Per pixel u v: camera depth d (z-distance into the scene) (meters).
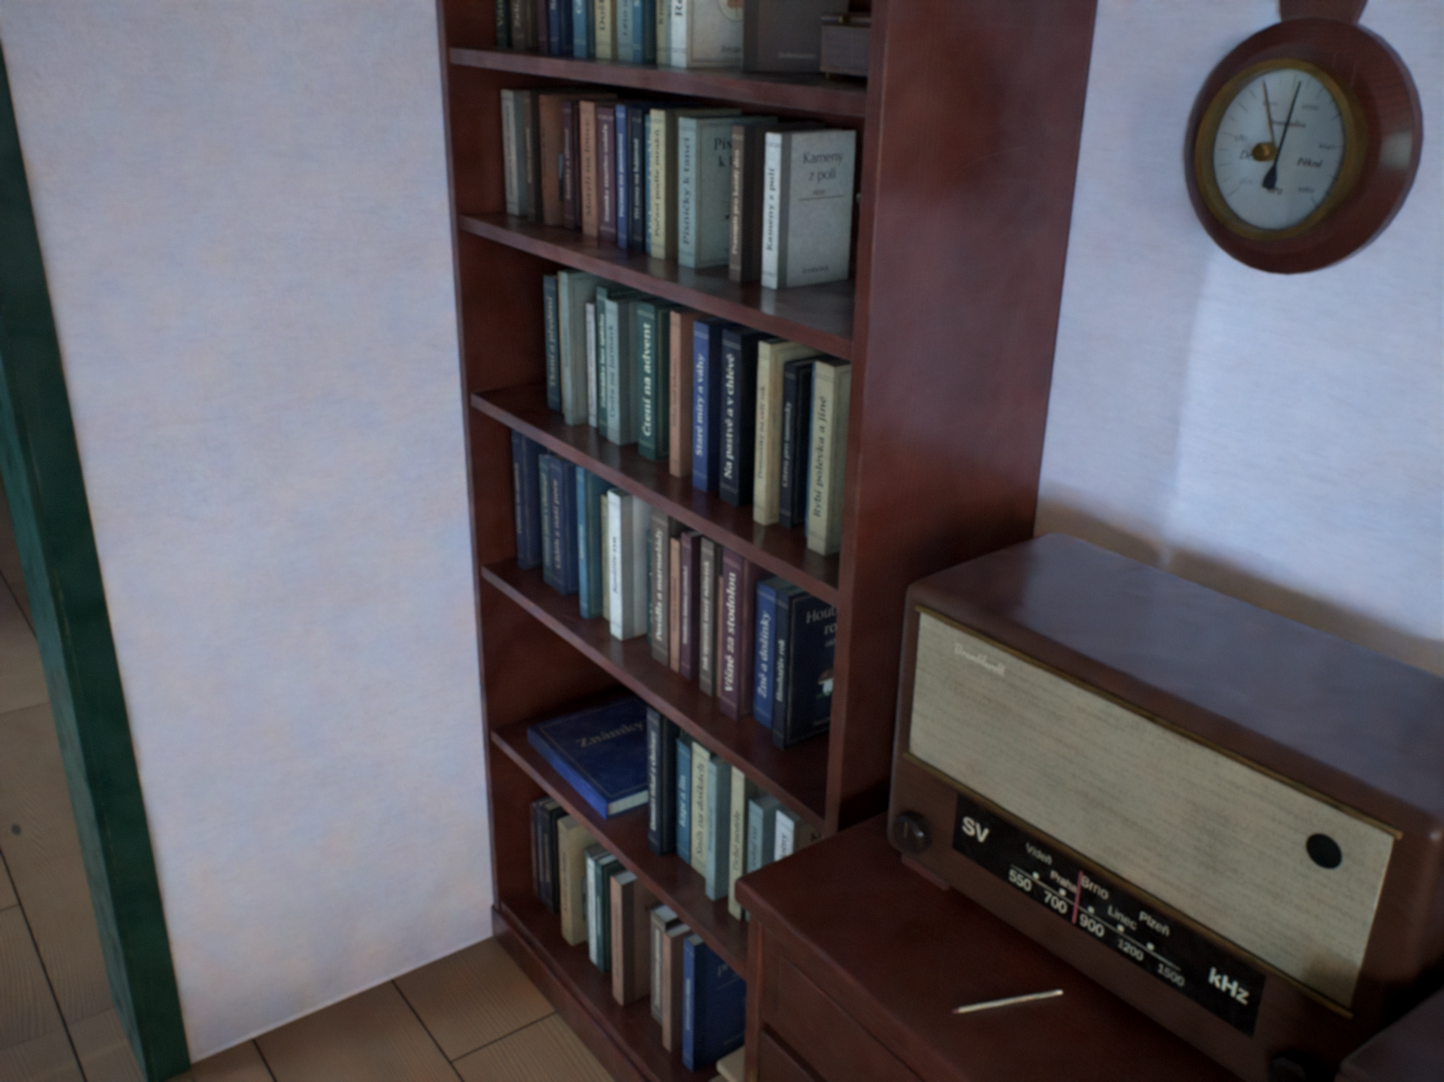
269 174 1.703
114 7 1.539
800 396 1.428
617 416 1.728
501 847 2.275
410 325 1.887
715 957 1.904
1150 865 1.023
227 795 1.959
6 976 2.247
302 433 1.844
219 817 1.963
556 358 1.842
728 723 1.631
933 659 1.158
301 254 1.761
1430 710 0.974
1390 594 1.145
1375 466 1.131
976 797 1.153
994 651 1.098
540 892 2.311
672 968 1.935
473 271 1.889
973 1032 1.073
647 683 1.720
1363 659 1.047
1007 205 1.256
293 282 1.767
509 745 2.133
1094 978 1.103
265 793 1.996
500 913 2.314
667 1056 1.987
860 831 1.326
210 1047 2.087
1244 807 0.944
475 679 2.159
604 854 2.112
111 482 1.712
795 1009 1.235
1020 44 1.197
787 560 1.402
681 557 1.683
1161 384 1.288
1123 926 1.062
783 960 1.233
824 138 1.407
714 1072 1.960
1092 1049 1.059
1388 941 0.883
